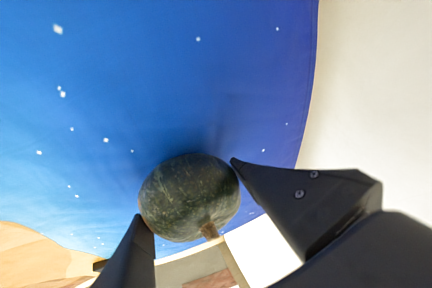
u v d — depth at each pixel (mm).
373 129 136
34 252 136
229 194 108
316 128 227
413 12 94
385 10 100
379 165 138
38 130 76
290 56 116
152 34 77
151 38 78
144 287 73
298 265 407
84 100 81
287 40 107
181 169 105
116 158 112
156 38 79
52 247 142
